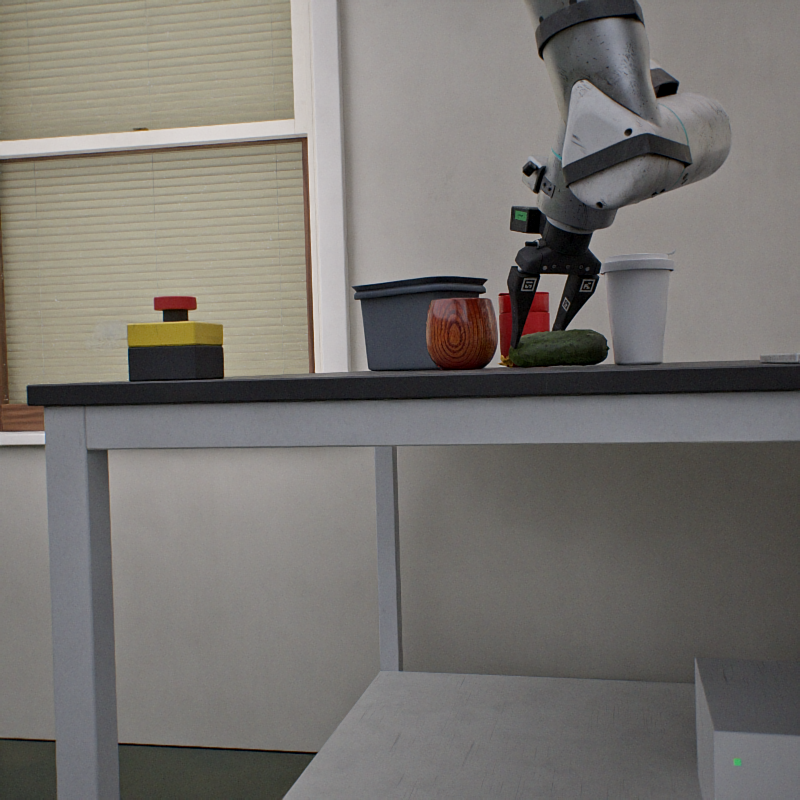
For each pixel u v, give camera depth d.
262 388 0.857
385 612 2.136
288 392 0.852
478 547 2.215
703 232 2.092
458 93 2.185
